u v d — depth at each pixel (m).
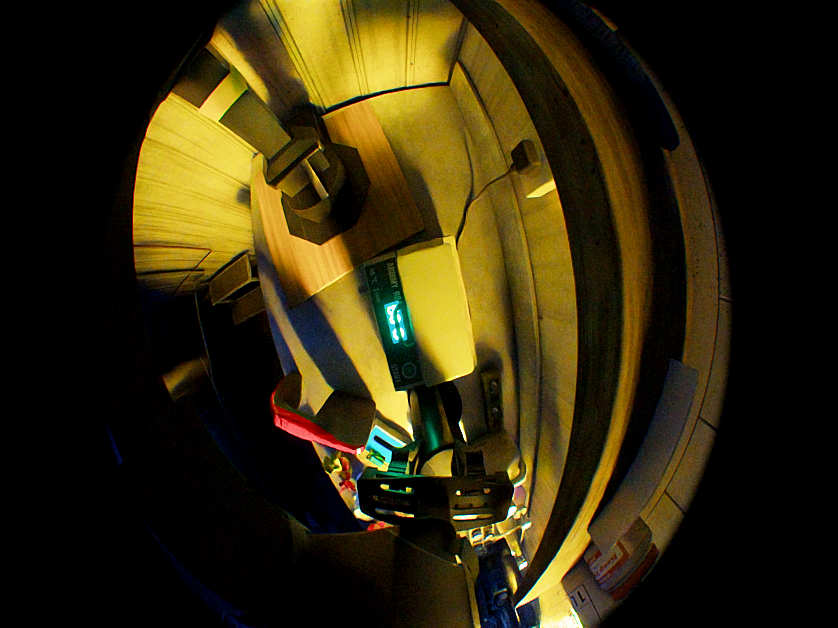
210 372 0.819
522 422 0.468
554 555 0.052
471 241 0.416
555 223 0.242
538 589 0.073
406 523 0.147
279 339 0.424
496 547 0.563
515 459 0.370
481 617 0.968
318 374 0.440
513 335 0.450
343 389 0.448
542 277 0.315
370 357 0.440
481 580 0.692
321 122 0.335
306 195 0.296
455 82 0.319
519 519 0.507
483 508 0.138
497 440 0.440
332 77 0.263
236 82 0.055
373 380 0.448
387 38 0.199
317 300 0.417
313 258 0.390
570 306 0.253
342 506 1.576
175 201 0.235
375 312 0.352
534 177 0.218
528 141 0.186
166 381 0.447
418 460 0.239
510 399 0.474
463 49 0.232
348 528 1.642
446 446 0.235
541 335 0.354
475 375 0.458
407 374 0.363
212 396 0.786
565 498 0.054
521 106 0.200
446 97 0.360
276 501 0.992
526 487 0.455
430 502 0.138
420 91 0.355
